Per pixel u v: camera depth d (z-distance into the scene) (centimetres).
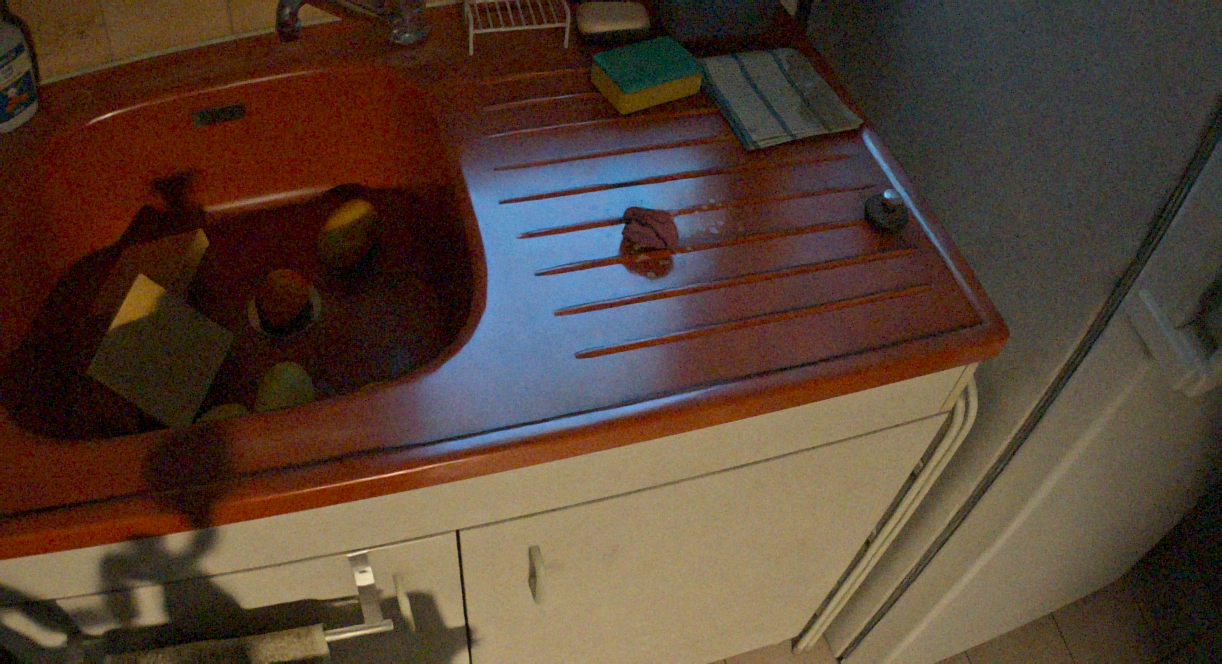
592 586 99.8
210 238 104.1
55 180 89.9
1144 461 97.0
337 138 104.6
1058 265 82.9
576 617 105.8
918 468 113.6
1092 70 72.7
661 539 95.5
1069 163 78.5
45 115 89.8
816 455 91.6
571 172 90.1
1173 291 68.6
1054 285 84.0
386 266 104.0
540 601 90.4
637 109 95.7
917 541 116.1
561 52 102.0
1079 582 138.7
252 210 106.6
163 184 100.7
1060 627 153.8
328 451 69.2
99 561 68.6
